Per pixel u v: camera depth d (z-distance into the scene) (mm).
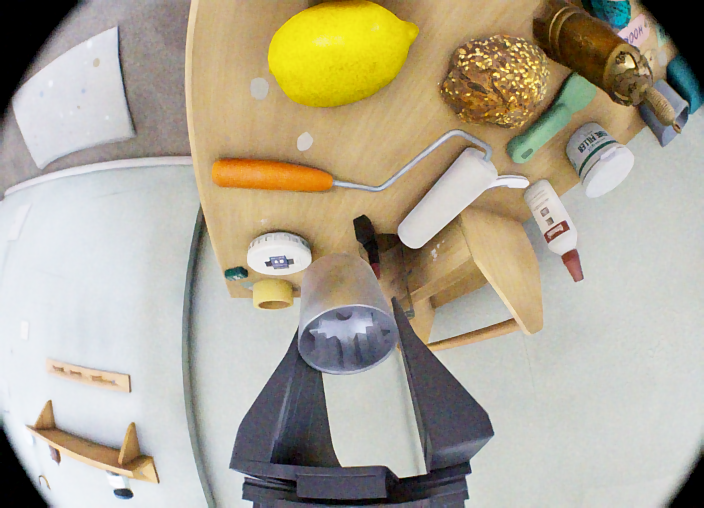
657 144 131
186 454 451
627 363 223
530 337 462
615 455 168
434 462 67
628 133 164
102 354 437
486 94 140
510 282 316
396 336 102
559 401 356
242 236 341
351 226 374
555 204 279
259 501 51
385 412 872
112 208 621
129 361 488
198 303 763
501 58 109
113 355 462
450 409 65
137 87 440
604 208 290
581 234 348
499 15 87
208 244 870
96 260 528
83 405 311
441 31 113
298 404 89
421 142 231
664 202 151
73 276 448
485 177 225
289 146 211
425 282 418
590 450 235
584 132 182
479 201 353
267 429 71
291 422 80
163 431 450
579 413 298
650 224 191
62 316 372
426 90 169
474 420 59
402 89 168
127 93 433
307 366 108
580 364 329
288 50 84
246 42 103
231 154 201
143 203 703
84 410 305
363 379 902
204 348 709
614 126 164
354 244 432
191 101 132
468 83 142
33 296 279
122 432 365
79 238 500
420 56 136
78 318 419
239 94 144
